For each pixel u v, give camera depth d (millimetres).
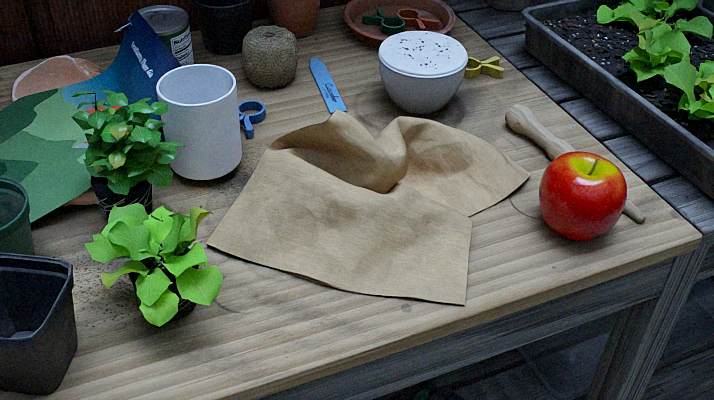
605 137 853
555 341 1265
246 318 634
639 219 733
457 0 1099
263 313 639
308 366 599
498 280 674
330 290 661
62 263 568
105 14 981
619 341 863
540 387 1194
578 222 677
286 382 597
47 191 720
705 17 929
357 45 990
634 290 750
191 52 886
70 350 587
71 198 710
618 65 882
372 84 918
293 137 718
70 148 774
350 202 666
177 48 858
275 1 964
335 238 673
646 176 795
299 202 680
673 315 817
